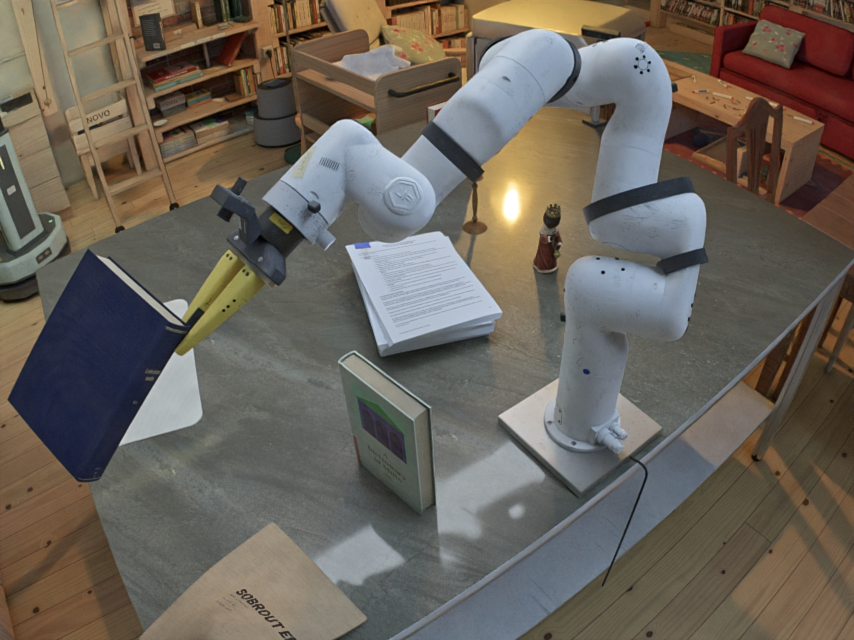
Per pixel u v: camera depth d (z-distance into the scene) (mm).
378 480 951
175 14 3633
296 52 2574
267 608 751
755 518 1724
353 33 2728
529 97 697
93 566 1685
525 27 2495
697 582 1586
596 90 769
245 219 631
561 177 1665
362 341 1197
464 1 4679
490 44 787
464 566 830
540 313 1236
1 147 2414
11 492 1888
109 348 616
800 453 1892
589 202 1559
